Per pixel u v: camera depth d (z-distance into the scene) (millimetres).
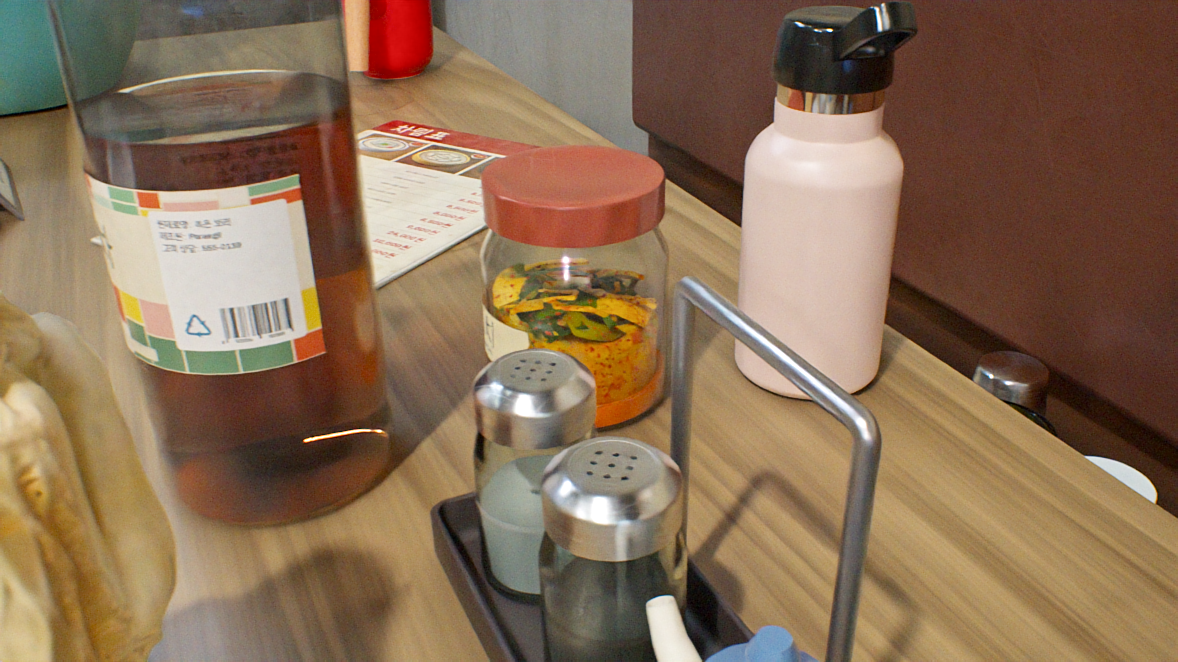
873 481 254
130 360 537
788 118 449
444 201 721
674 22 1355
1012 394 820
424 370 525
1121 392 827
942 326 1062
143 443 470
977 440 464
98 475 236
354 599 380
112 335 562
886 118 1017
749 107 1235
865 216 449
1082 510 419
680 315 324
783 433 471
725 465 450
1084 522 413
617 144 1808
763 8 1166
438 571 393
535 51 2064
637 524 286
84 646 225
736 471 446
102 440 236
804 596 378
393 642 361
